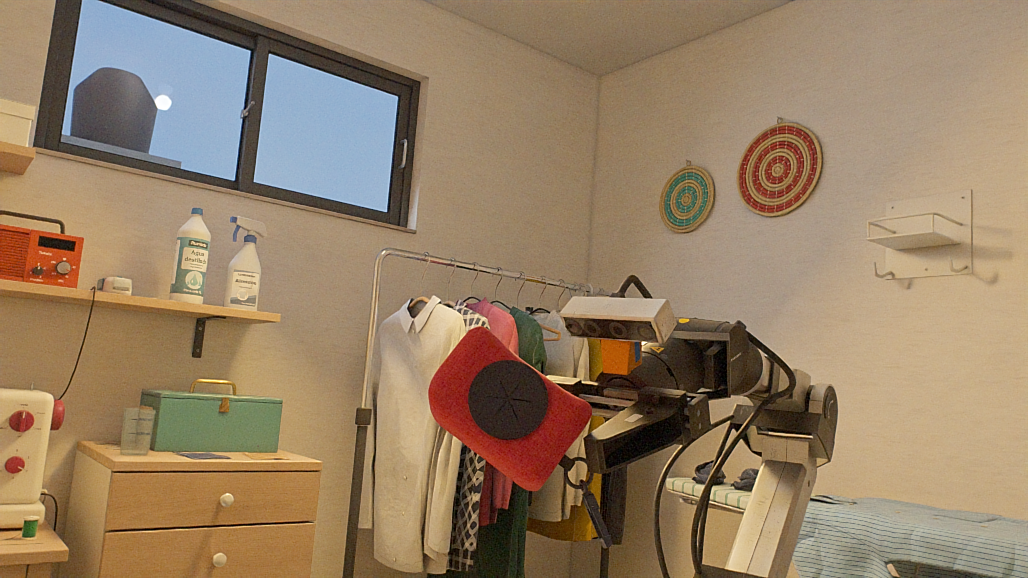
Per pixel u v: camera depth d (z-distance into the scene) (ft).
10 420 5.196
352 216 7.929
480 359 1.689
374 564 7.915
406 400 7.276
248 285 6.749
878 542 4.831
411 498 6.933
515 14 8.820
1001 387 6.073
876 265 7.003
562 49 9.620
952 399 6.343
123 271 6.601
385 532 7.071
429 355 6.948
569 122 9.965
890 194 6.991
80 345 6.369
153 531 5.307
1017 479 5.901
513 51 9.442
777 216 7.893
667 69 9.397
